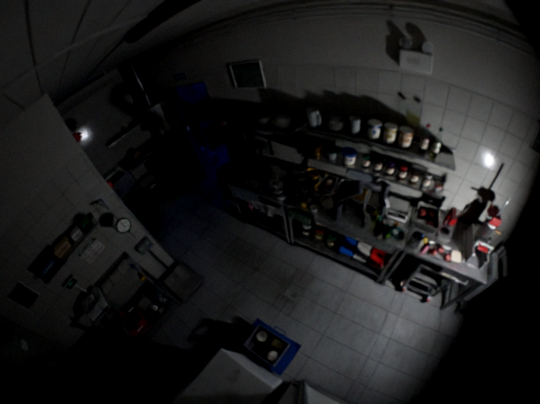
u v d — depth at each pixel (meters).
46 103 1.170
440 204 1.615
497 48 0.451
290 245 2.942
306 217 2.116
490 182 1.063
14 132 1.008
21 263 1.297
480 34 0.477
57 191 1.526
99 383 1.643
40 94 0.995
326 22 1.204
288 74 1.802
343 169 2.237
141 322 2.274
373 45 1.130
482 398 0.690
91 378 1.608
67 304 1.813
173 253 3.340
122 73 3.470
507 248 1.138
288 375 1.794
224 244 3.233
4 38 0.160
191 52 2.237
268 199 2.438
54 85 1.086
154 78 3.096
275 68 1.830
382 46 1.090
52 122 1.285
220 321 2.409
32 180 1.283
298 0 1.163
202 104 4.500
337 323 2.057
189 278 2.855
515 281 0.863
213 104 2.780
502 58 0.464
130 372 2.041
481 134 0.937
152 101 3.702
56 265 1.490
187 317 2.525
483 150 0.989
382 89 1.349
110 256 2.219
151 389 1.863
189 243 3.410
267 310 2.385
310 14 1.217
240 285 2.703
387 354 1.626
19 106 0.798
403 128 1.337
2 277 1.106
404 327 1.751
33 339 1.271
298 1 1.170
